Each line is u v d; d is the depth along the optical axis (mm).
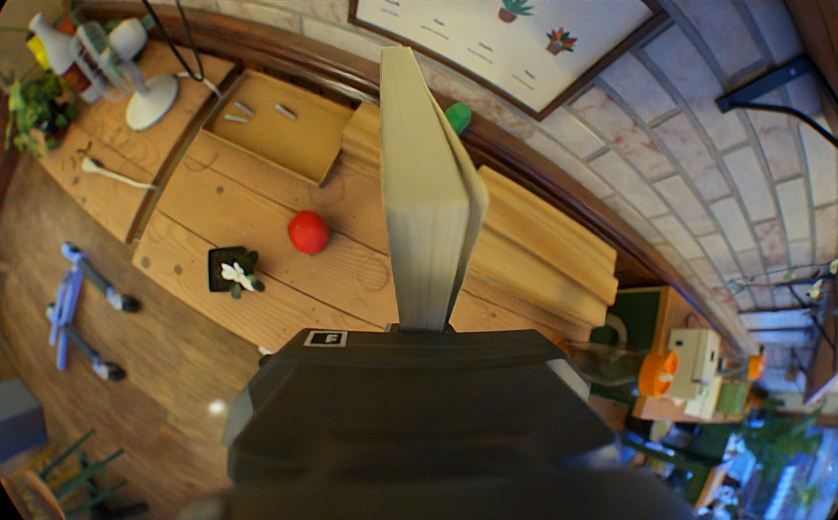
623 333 633
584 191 469
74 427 501
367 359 75
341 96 474
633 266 612
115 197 304
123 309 747
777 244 260
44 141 201
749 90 138
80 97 263
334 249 424
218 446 874
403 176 64
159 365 854
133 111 309
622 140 331
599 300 487
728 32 112
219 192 379
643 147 319
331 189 437
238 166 394
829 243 143
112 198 302
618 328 660
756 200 241
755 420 1399
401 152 70
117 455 578
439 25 283
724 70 148
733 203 282
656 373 272
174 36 355
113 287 770
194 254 353
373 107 405
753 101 145
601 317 483
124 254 863
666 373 272
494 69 320
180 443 803
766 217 245
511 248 441
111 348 756
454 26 278
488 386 65
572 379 77
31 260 534
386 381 67
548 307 495
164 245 335
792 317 344
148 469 677
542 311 517
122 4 231
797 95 88
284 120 425
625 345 624
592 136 357
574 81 281
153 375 830
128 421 707
